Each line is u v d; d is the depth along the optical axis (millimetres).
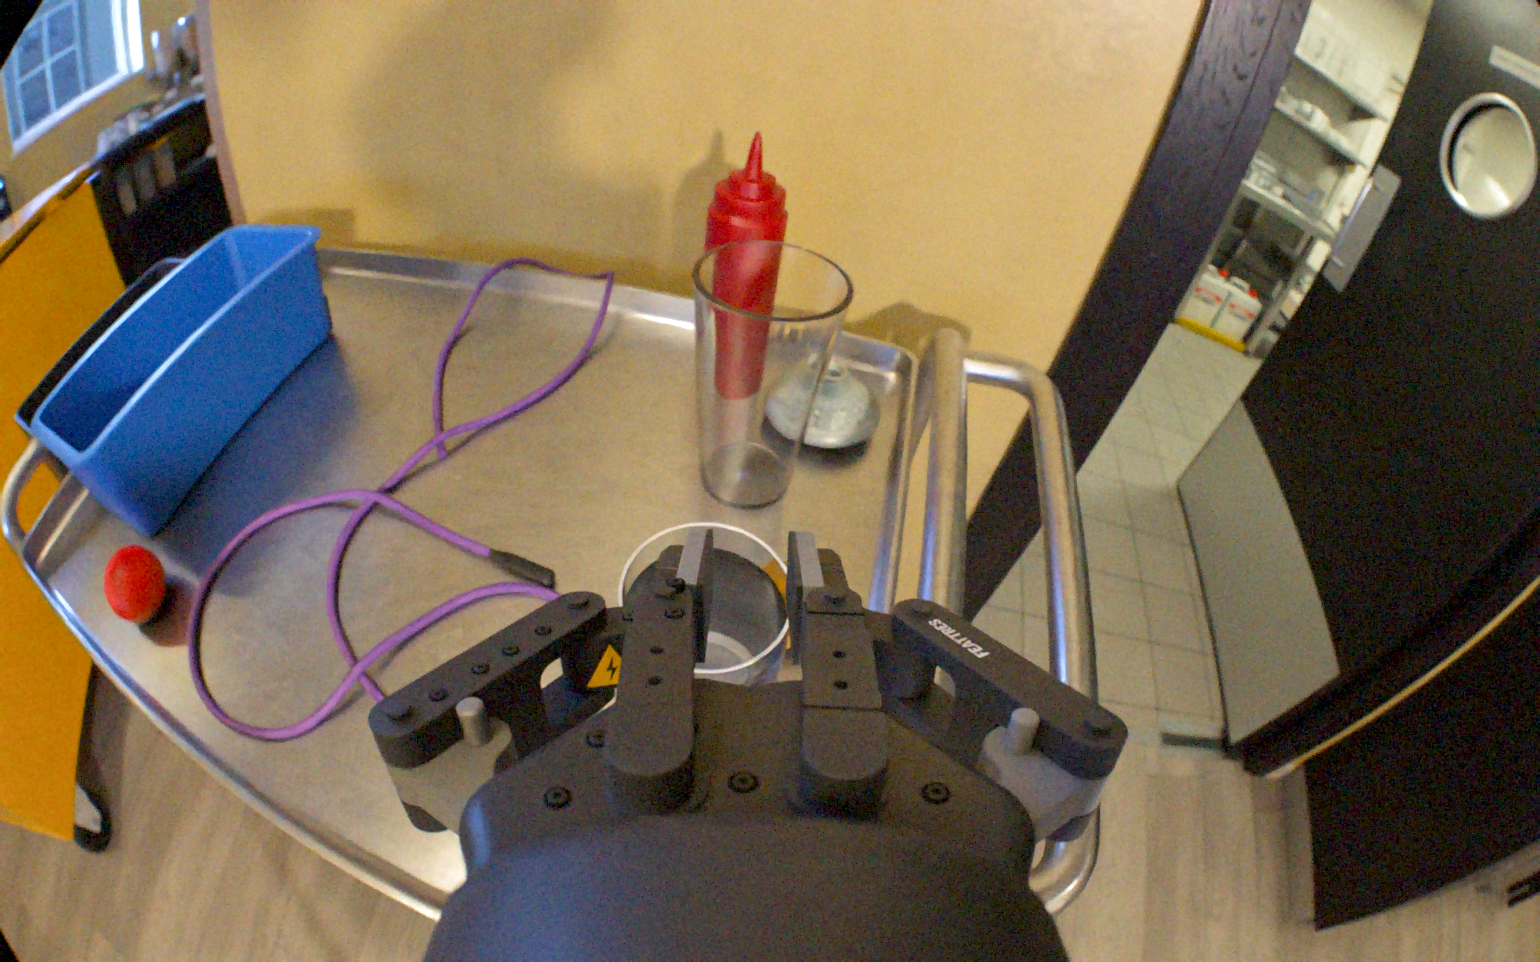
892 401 518
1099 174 416
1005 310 534
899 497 410
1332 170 2278
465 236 578
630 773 72
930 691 134
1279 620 1198
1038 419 397
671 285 589
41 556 252
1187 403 2256
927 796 81
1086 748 89
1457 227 650
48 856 456
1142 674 1381
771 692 104
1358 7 1467
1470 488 651
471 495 392
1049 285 504
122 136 1150
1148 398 2209
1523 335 498
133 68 1202
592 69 429
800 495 435
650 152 485
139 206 1454
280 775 244
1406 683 800
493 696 99
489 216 556
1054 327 534
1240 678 1290
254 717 259
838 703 93
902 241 508
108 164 1118
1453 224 662
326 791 247
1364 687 892
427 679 96
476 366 477
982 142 425
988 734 103
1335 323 1125
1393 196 854
